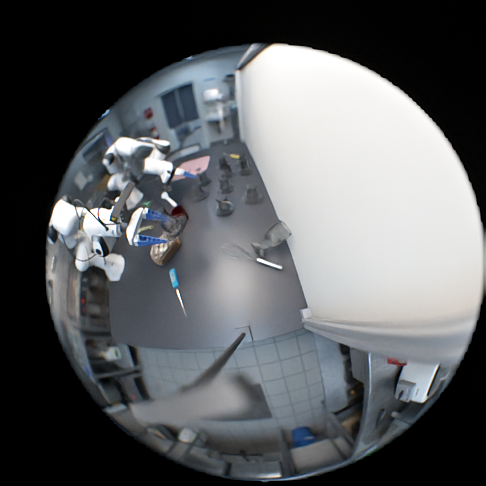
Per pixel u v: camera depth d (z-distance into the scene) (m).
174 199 0.741
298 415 0.771
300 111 0.173
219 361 0.184
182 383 0.876
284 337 1.113
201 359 1.009
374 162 0.104
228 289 0.553
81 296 0.334
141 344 0.429
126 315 0.473
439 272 0.055
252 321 0.511
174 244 0.563
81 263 0.214
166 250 0.529
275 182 0.552
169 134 1.581
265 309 0.528
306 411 0.789
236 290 0.552
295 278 0.572
